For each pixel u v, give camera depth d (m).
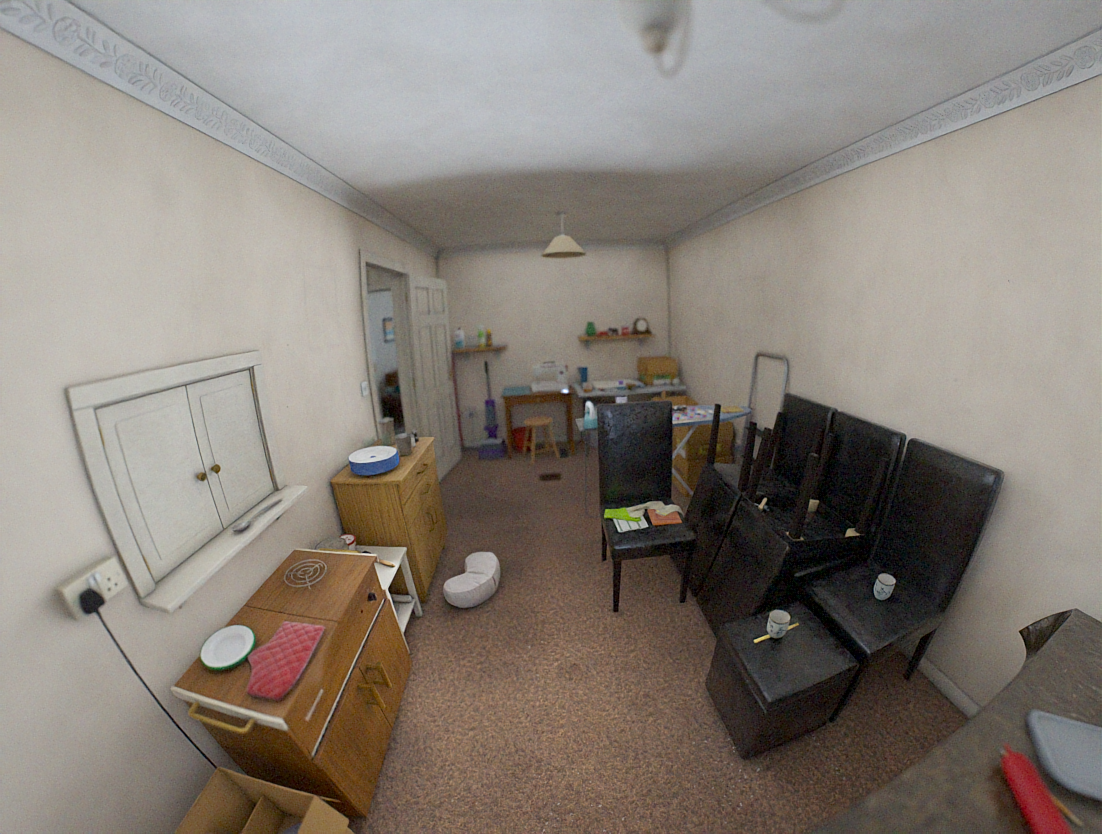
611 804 0.800
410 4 0.628
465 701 1.260
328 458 1.722
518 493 3.320
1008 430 0.784
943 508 0.953
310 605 0.951
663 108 1.261
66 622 0.348
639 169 1.974
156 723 0.454
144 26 0.388
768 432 1.585
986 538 0.828
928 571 0.961
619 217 3.139
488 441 4.276
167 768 0.425
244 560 0.994
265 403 1.238
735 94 1.094
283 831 0.474
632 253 4.317
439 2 0.641
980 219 0.814
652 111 1.292
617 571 1.754
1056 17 0.311
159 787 0.384
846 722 0.894
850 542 1.304
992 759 0.280
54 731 0.253
